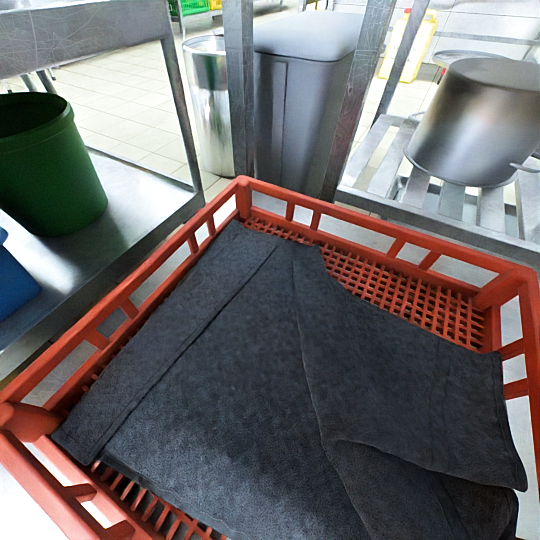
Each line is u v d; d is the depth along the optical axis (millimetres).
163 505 272
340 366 314
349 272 450
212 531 259
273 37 472
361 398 294
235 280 428
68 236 570
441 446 270
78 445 282
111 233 576
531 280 337
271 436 294
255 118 608
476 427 292
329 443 275
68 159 488
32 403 332
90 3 310
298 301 392
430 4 1859
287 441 291
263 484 267
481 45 1869
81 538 187
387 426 280
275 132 600
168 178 694
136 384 325
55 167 472
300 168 647
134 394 318
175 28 3017
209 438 292
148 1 364
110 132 1277
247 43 417
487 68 572
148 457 281
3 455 218
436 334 377
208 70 737
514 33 1758
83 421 296
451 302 418
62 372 357
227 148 917
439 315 415
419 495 252
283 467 276
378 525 230
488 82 511
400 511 238
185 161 1102
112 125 1329
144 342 355
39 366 266
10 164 424
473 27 1831
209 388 326
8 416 239
